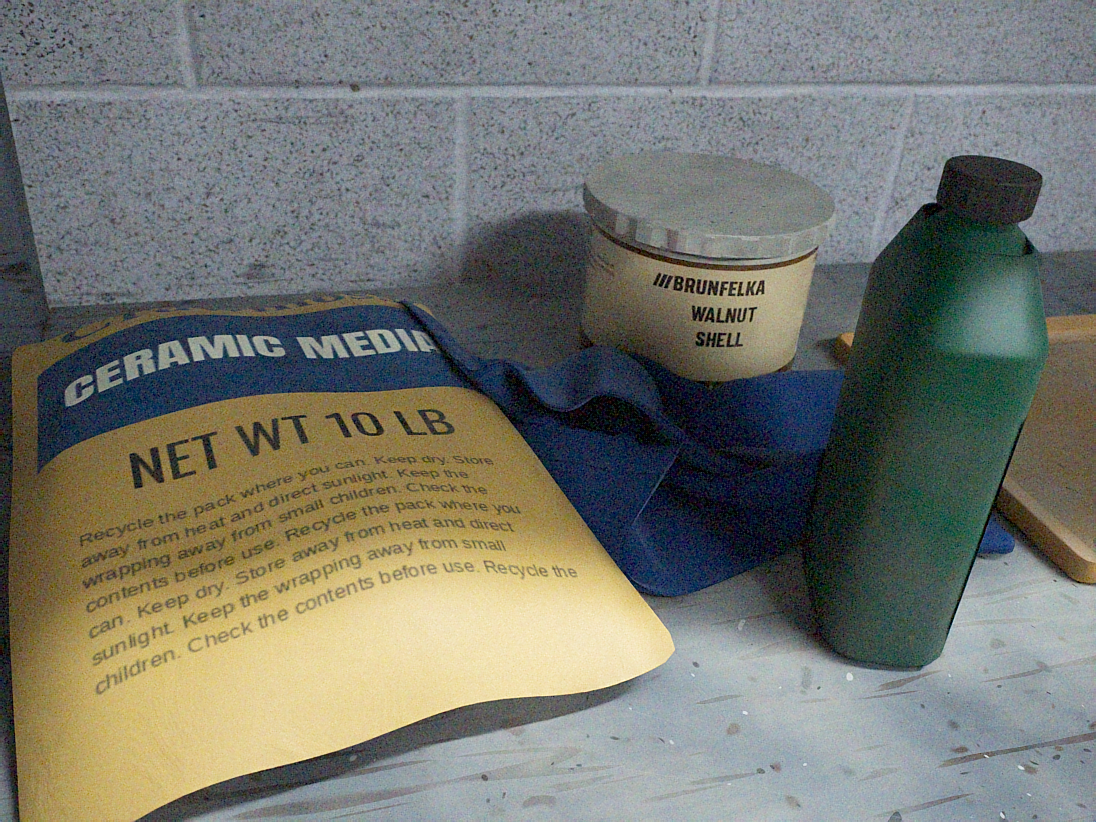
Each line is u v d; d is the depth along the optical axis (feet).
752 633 1.648
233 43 2.420
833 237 3.163
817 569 1.669
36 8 2.276
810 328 2.637
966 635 1.676
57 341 2.002
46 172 2.459
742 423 2.028
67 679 1.296
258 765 1.254
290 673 1.297
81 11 2.303
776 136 2.931
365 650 1.325
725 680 1.556
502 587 1.431
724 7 2.696
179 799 1.316
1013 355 1.305
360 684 1.312
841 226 3.150
